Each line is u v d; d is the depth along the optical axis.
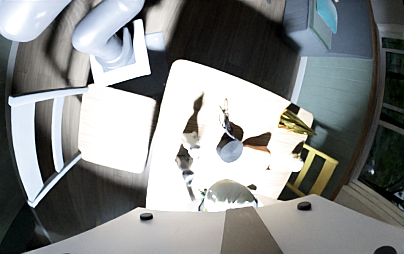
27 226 0.715
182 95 0.389
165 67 1.011
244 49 1.143
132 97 0.615
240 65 1.182
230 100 0.434
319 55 1.079
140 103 0.635
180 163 0.399
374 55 0.501
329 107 1.005
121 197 1.252
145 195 1.321
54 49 0.665
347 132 0.807
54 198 1.006
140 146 0.697
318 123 1.107
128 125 0.648
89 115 0.572
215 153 0.479
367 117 0.632
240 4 0.985
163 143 0.417
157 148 0.416
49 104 0.787
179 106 0.397
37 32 0.056
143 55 0.457
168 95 0.379
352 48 0.686
